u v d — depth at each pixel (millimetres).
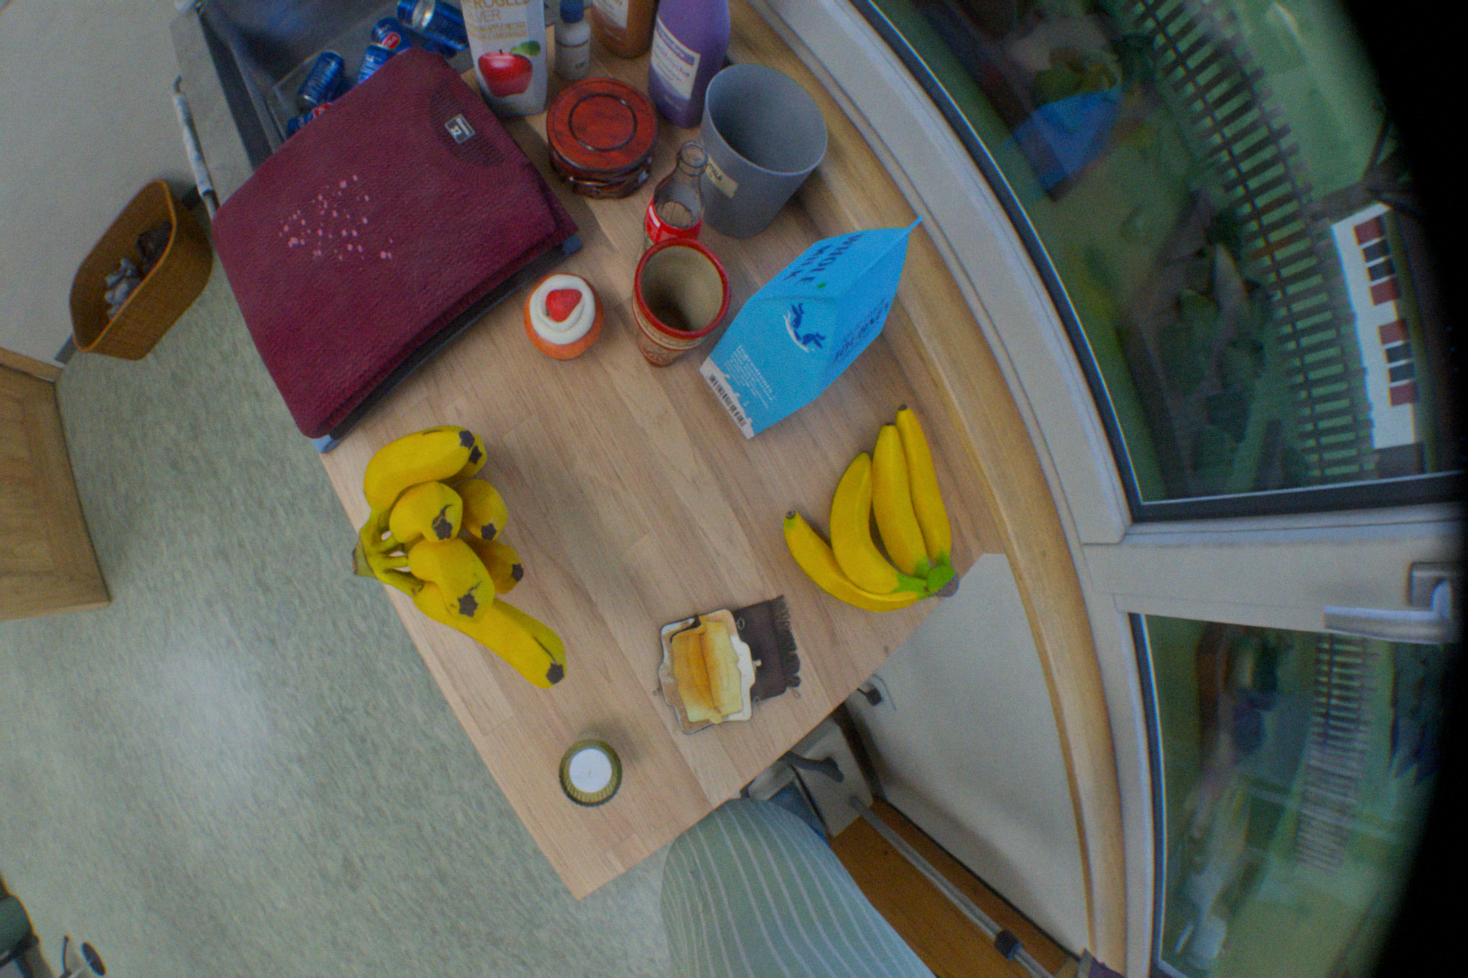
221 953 1347
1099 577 364
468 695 490
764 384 395
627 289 502
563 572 493
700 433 497
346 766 1374
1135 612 338
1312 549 101
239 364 1413
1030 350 356
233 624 1388
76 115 801
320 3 690
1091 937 412
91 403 1414
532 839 1367
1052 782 501
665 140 508
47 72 623
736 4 441
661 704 489
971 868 873
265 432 1406
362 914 1357
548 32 514
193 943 1347
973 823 797
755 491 495
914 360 469
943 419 468
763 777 1218
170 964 1341
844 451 496
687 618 486
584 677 490
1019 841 632
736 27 439
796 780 1173
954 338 428
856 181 433
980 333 428
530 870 1364
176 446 1406
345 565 1393
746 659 460
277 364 412
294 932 1353
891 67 339
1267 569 151
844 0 342
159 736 1375
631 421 498
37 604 1038
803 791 1172
